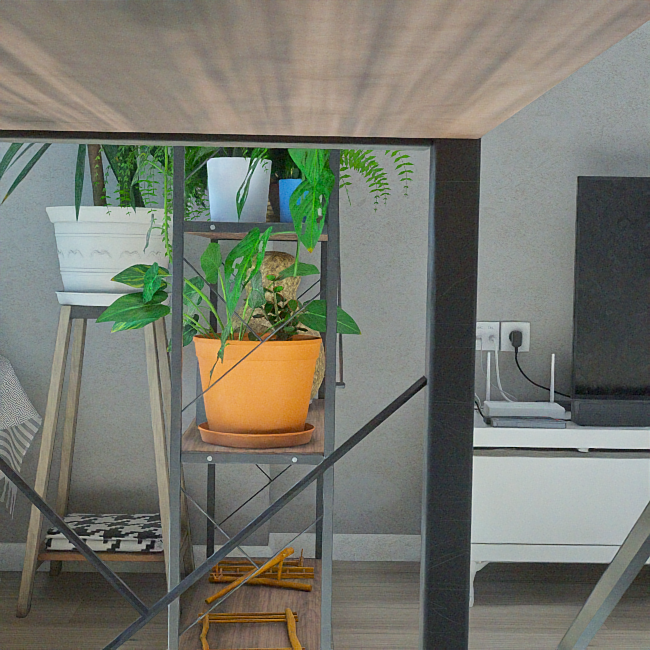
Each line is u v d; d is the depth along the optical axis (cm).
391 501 342.2
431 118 42.3
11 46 29.3
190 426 254.9
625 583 28.1
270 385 226.2
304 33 26.9
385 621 284.2
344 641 268.8
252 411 226.7
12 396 303.7
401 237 338.0
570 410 327.1
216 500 325.2
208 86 35.4
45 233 320.3
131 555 287.7
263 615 259.9
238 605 269.7
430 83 34.1
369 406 340.6
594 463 294.3
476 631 277.8
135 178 218.7
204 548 324.9
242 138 49.1
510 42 27.5
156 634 271.3
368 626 280.1
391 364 340.0
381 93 36.3
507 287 339.3
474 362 49.8
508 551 295.1
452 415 49.8
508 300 339.5
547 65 30.6
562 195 338.1
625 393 323.4
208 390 231.1
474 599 304.2
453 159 49.2
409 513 342.5
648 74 336.6
